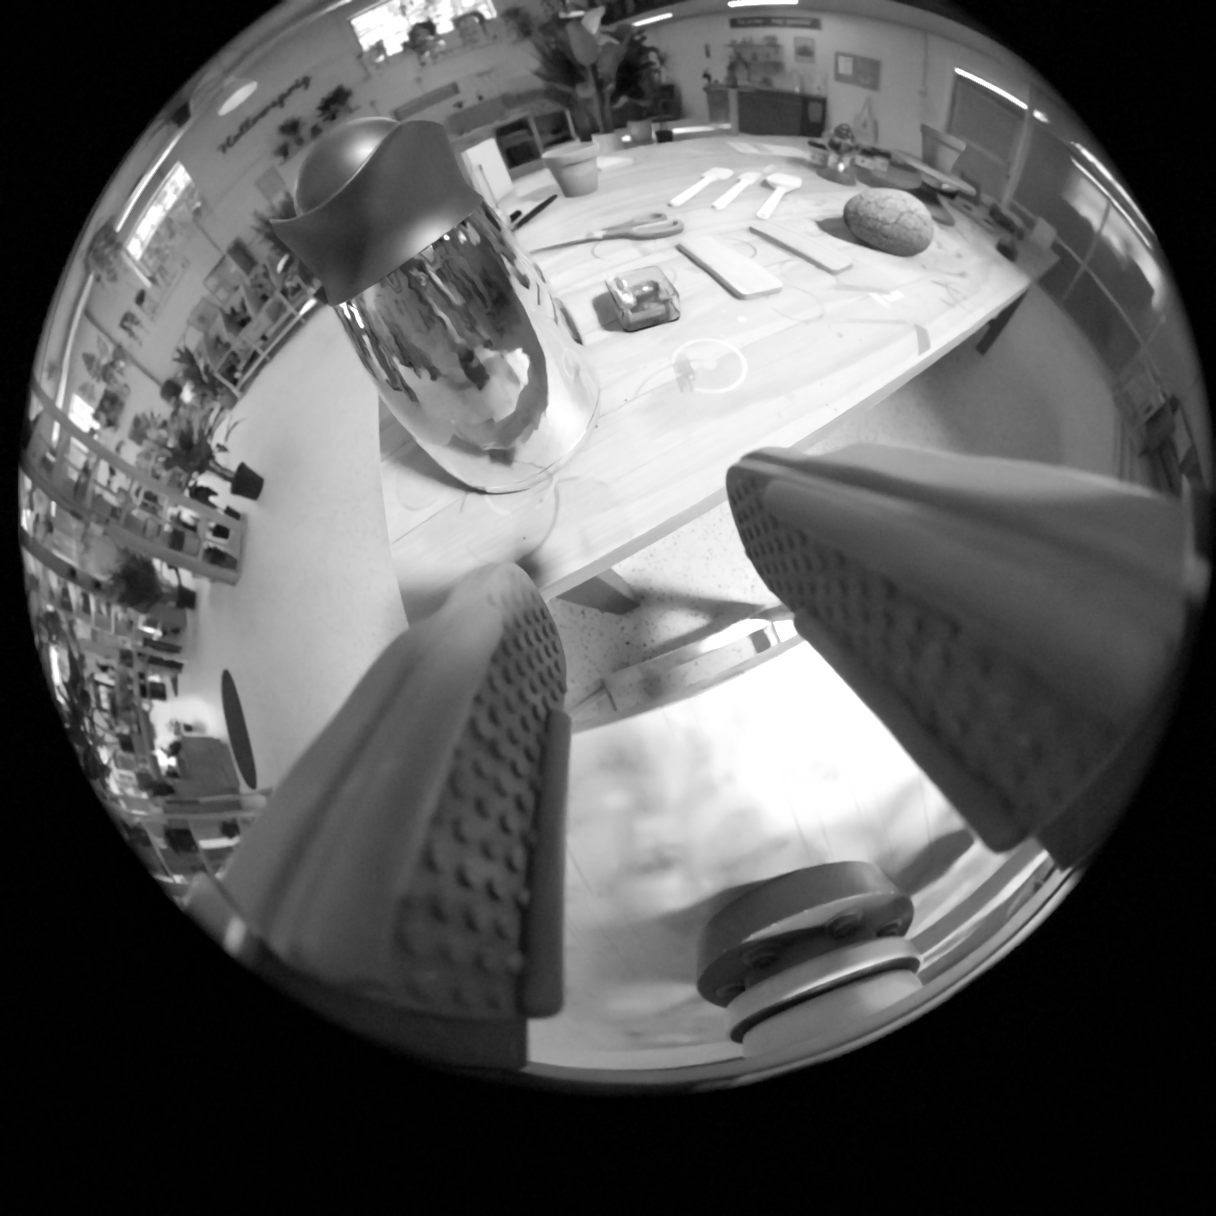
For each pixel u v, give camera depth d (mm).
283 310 3536
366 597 1079
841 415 213
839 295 256
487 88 1826
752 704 172
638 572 953
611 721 187
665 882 127
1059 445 709
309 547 1244
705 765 162
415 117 1773
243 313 2008
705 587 904
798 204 347
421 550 228
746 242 308
